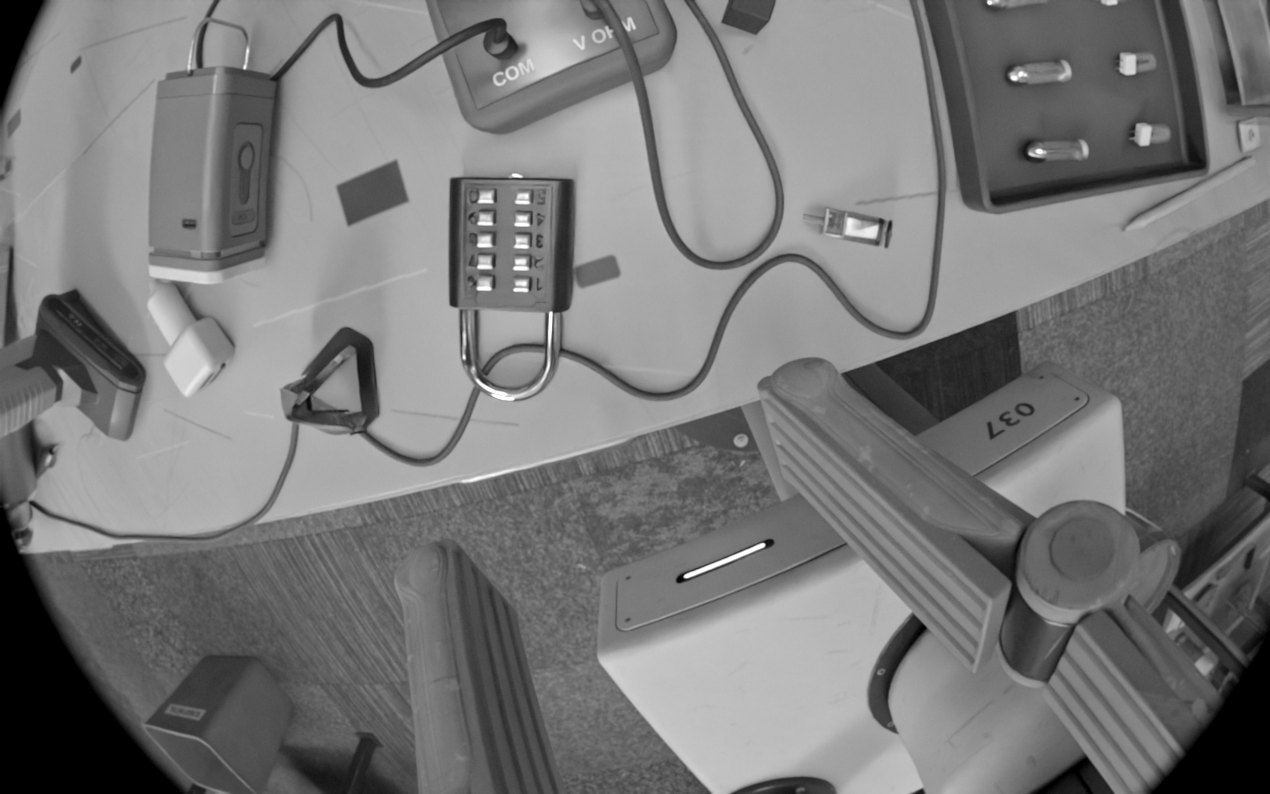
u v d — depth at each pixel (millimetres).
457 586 87
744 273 261
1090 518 59
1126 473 1301
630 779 1452
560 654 1318
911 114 248
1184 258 1176
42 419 261
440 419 269
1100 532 56
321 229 248
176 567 1252
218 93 186
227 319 254
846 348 270
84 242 239
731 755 299
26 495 237
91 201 234
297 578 1256
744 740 296
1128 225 259
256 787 981
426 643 76
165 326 230
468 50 203
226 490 275
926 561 69
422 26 232
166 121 184
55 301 218
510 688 81
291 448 266
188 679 1181
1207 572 1148
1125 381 1237
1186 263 1179
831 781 314
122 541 284
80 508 277
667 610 290
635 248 257
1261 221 1166
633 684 281
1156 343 1221
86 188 232
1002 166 251
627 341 265
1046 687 58
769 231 254
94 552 1246
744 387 271
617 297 261
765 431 651
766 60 242
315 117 237
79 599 1300
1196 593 1158
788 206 255
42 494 274
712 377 270
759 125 248
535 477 1209
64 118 221
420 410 268
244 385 262
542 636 1303
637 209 253
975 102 244
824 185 254
